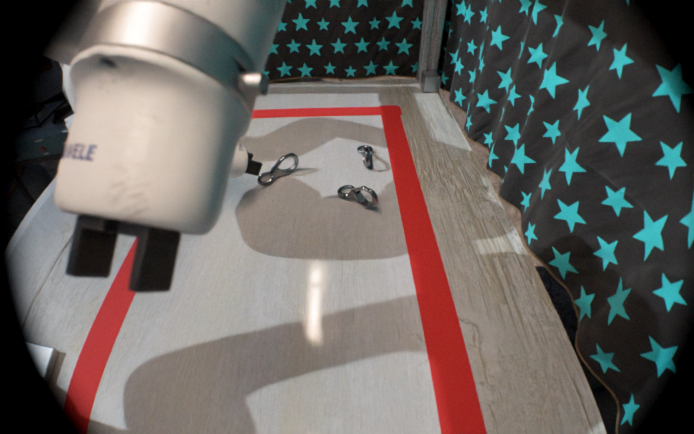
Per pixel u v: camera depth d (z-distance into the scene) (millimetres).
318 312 321
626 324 226
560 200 312
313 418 251
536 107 343
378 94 695
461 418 248
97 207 96
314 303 329
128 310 319
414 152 529
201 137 109
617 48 221
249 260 369
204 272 357
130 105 100
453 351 291
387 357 288
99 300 326
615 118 235
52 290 331
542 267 1318
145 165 99
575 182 290
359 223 411
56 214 427
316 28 679
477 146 1997
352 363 284
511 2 386
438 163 506
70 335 293
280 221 415
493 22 429
